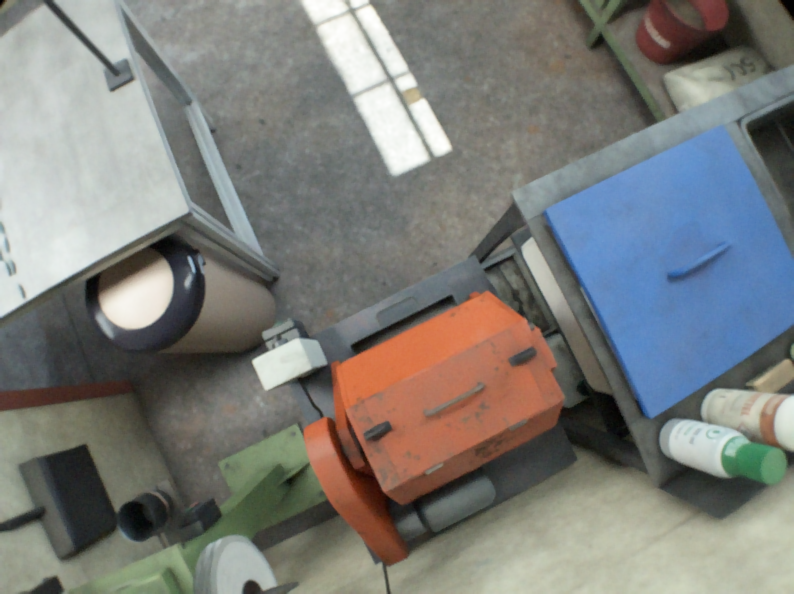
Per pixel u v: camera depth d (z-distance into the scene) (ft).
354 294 5.295
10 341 5.224
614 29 5.100
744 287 2.308
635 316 2.290
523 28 5.668
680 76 4.642
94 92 2.806
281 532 5.010
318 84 5.570
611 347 2.420
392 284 5.308
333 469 2.156
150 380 5.184
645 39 4.871
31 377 5.178
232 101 5.547
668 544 1.931
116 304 3.048
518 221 2.635
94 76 2.820
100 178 2.741
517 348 2.066
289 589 1.839
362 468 2.360
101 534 3.552
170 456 5.093
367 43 5.633
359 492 2.243
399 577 2.949
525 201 2.439
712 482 2.048
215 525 3.126
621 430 3.035
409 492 2.208
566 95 5.567
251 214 5.392
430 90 5.564
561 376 3.999
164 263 3.086
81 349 5.218
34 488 3.000
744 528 1.721
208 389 5.176
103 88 2.809
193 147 5.483
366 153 5.474
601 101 5.562
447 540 3.166
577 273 2.332
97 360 5.205
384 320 3.291
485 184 5.437
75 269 2.679
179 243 3.144
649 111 5.554
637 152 2.473
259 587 1.935
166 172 2.743
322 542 4.364
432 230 5.376
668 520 2.103
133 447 4.629
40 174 2.746
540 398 2.043
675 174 2.373
